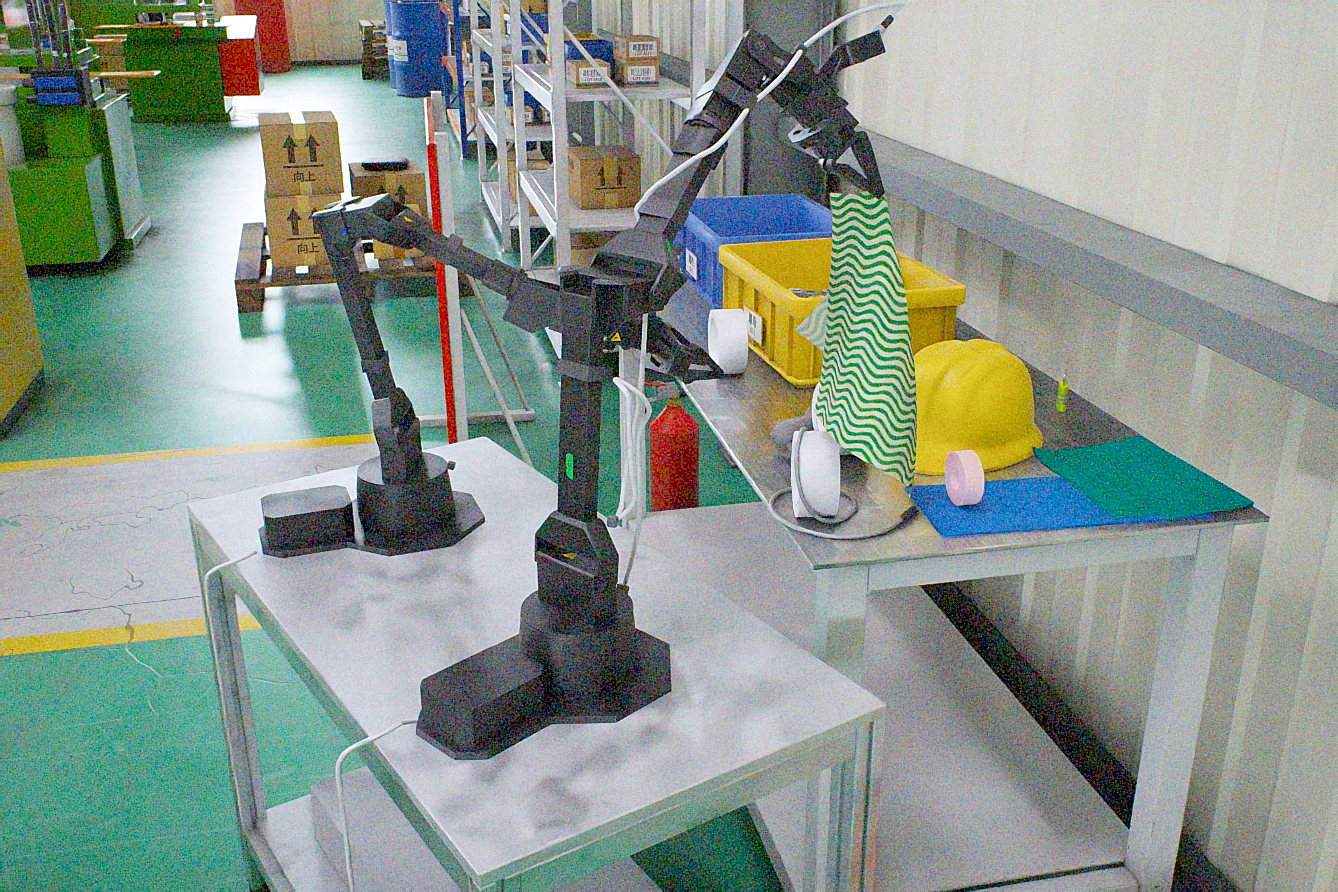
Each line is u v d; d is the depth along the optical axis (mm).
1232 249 1923
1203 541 1638
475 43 7312
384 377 1710
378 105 12137
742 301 2282
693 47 4142
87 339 5047
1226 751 2015
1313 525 1800
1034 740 2163
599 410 1319
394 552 1700
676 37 5343
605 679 1368
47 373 4652
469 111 9922
